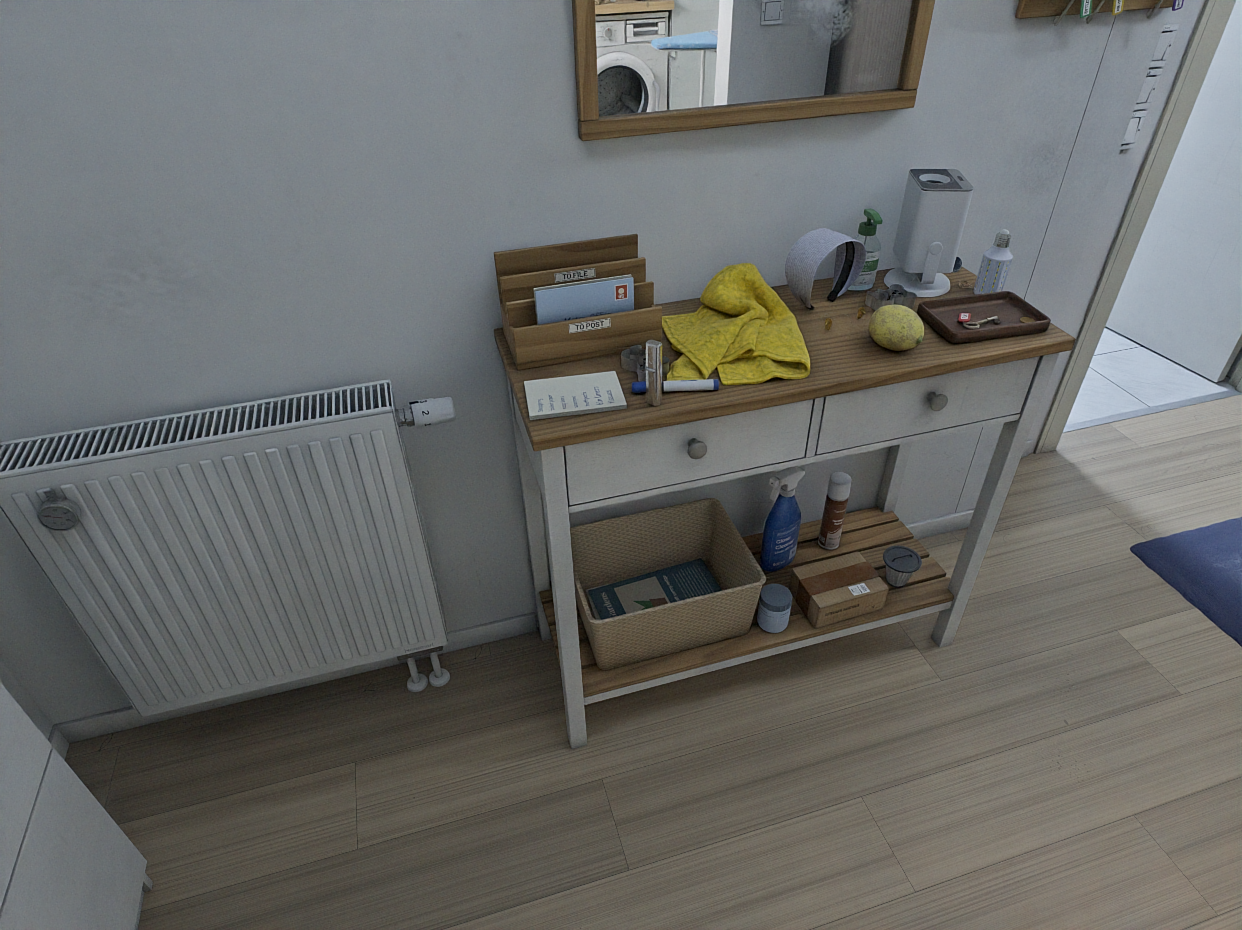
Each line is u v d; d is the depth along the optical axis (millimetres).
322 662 1587
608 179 1304
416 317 1348
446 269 1314
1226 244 2570
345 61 1096
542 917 1382
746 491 1839
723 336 1277
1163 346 2853
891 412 1333
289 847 1487
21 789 1078
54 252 1130
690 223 1394
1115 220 1969
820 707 1713
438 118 1173
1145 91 1758
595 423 1157
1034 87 1435
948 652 1826
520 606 1845
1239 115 2441
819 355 1304
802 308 1440
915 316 1269
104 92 1037
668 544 1784
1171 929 1350
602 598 1727
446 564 1700
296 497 1340
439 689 1766
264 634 1495
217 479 1273
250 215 1177
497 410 1507
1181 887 1405
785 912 1382
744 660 1647
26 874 1053
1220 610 1908
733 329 1284
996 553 2081
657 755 1628
